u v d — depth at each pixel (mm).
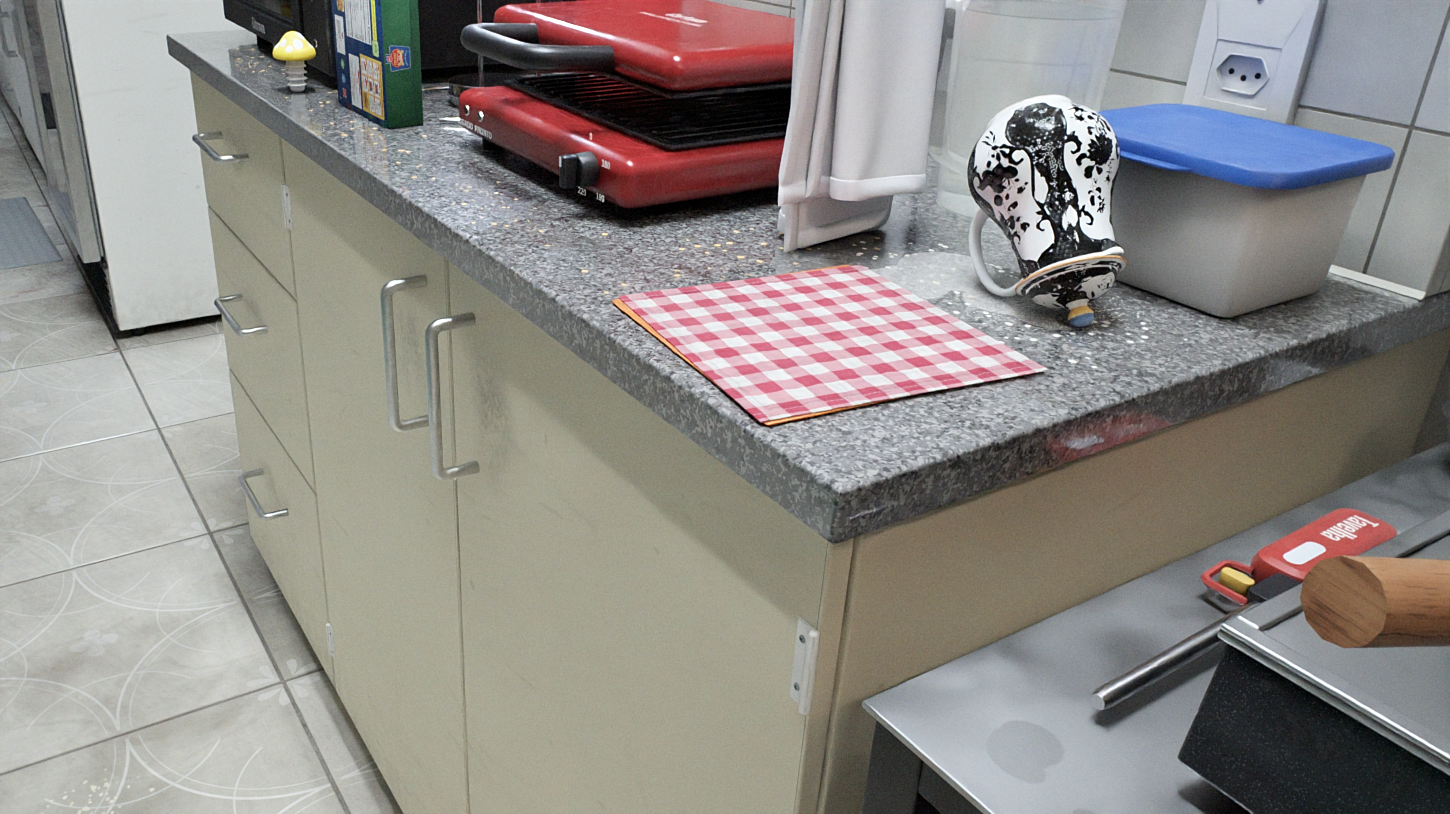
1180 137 694
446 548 1012
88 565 1955
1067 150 632
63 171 3121
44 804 1470
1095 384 583
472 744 1061
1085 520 633
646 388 604
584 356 659
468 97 981
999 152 648
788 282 701
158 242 2760
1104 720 500
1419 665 423
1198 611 575
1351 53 716
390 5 1018
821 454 508
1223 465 693
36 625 1801
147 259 2762
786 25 902
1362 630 290
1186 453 663
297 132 1083
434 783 1203
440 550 1028
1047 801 457
